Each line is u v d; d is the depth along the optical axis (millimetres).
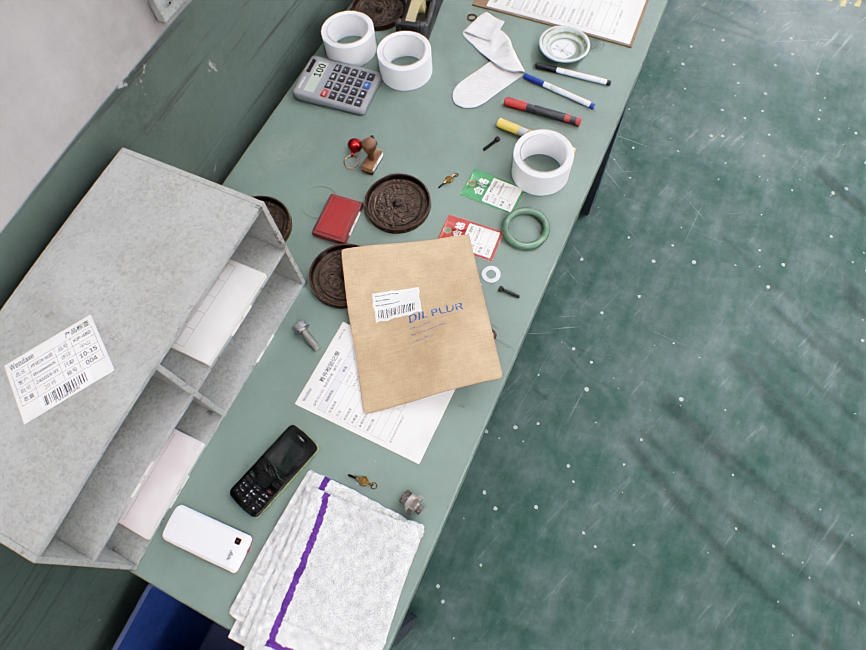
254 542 832
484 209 1028
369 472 863
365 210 1038
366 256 982
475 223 1017
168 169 805
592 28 1177
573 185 1039
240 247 881
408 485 853
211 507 853
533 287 967
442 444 874
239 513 848
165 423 782
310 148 1095
